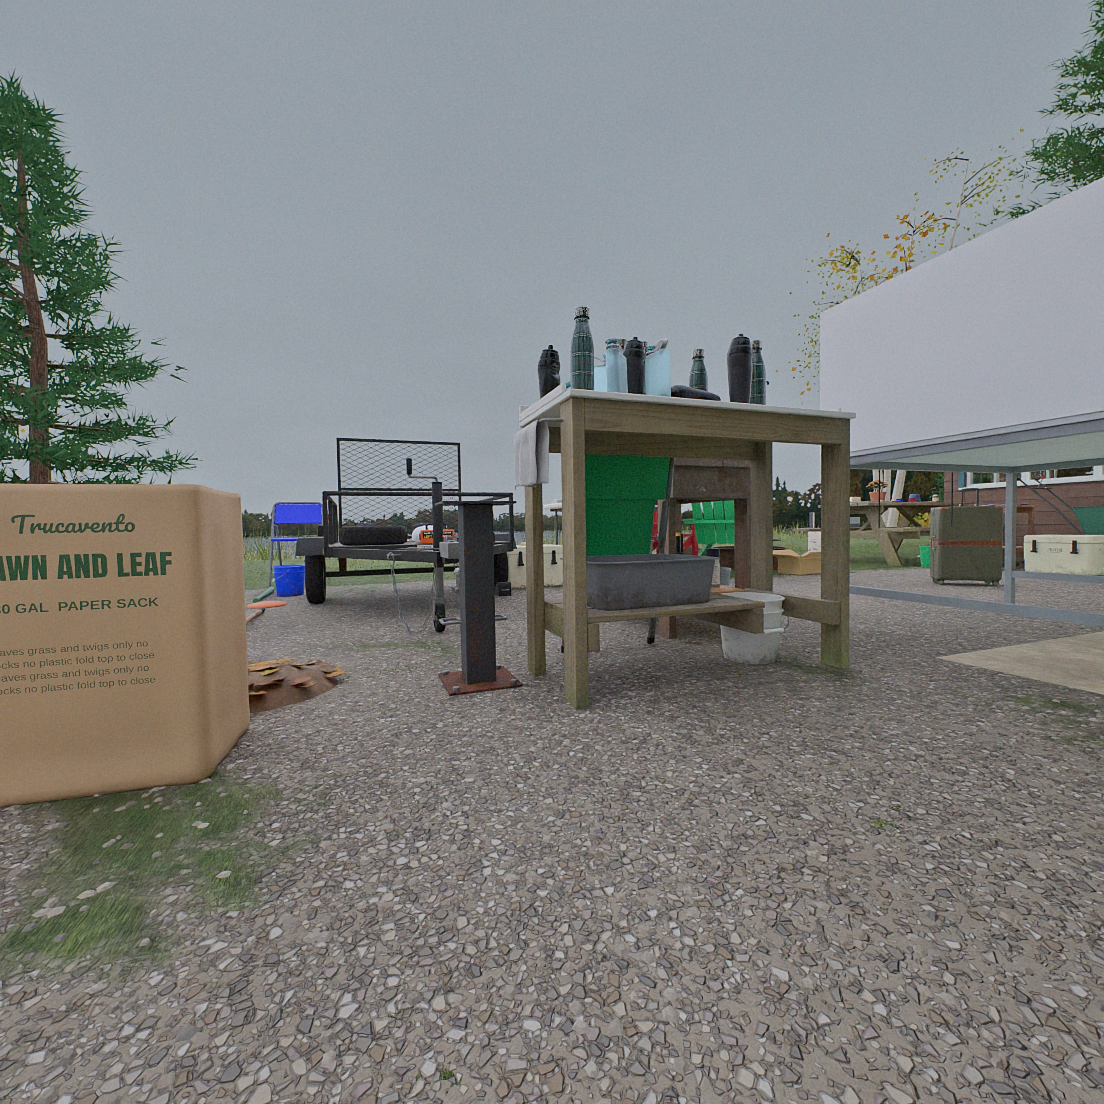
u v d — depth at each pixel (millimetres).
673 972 598
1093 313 1581
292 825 910
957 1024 531
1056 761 1101
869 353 2282
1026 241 1735
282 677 1619
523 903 712
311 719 1421
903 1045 510
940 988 572
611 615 1505
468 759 1158
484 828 891
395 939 653
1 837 889
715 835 860
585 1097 469
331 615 3163
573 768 1107
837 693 1562
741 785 1023
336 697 1605
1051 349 1680
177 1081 488
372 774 1095
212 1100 471
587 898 719
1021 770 1064
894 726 1304
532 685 1693
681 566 1645
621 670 1851
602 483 2006
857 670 1801
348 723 1387
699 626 2626
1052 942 631
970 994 564
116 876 782
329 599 3902
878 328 2239
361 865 798
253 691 1529
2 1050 521
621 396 1467
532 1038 524
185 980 598
